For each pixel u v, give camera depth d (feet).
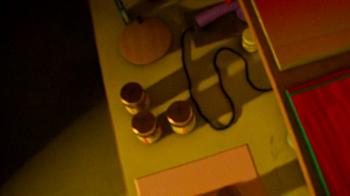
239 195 2.971
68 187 6.524
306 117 1.825
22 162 6.789
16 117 7.123
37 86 7.295
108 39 3.947
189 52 3.777
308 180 1.769
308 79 1.928
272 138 3.382
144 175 3.411
